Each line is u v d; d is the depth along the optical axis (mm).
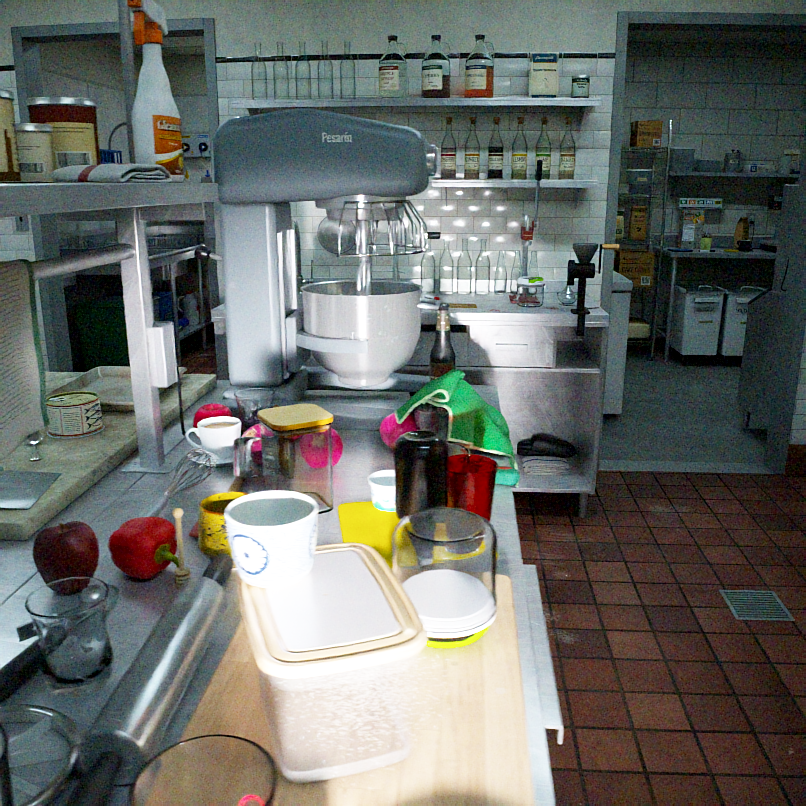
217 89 3514
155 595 952
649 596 2680
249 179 1503
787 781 1817
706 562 2920
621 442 4299
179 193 1093
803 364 3660
